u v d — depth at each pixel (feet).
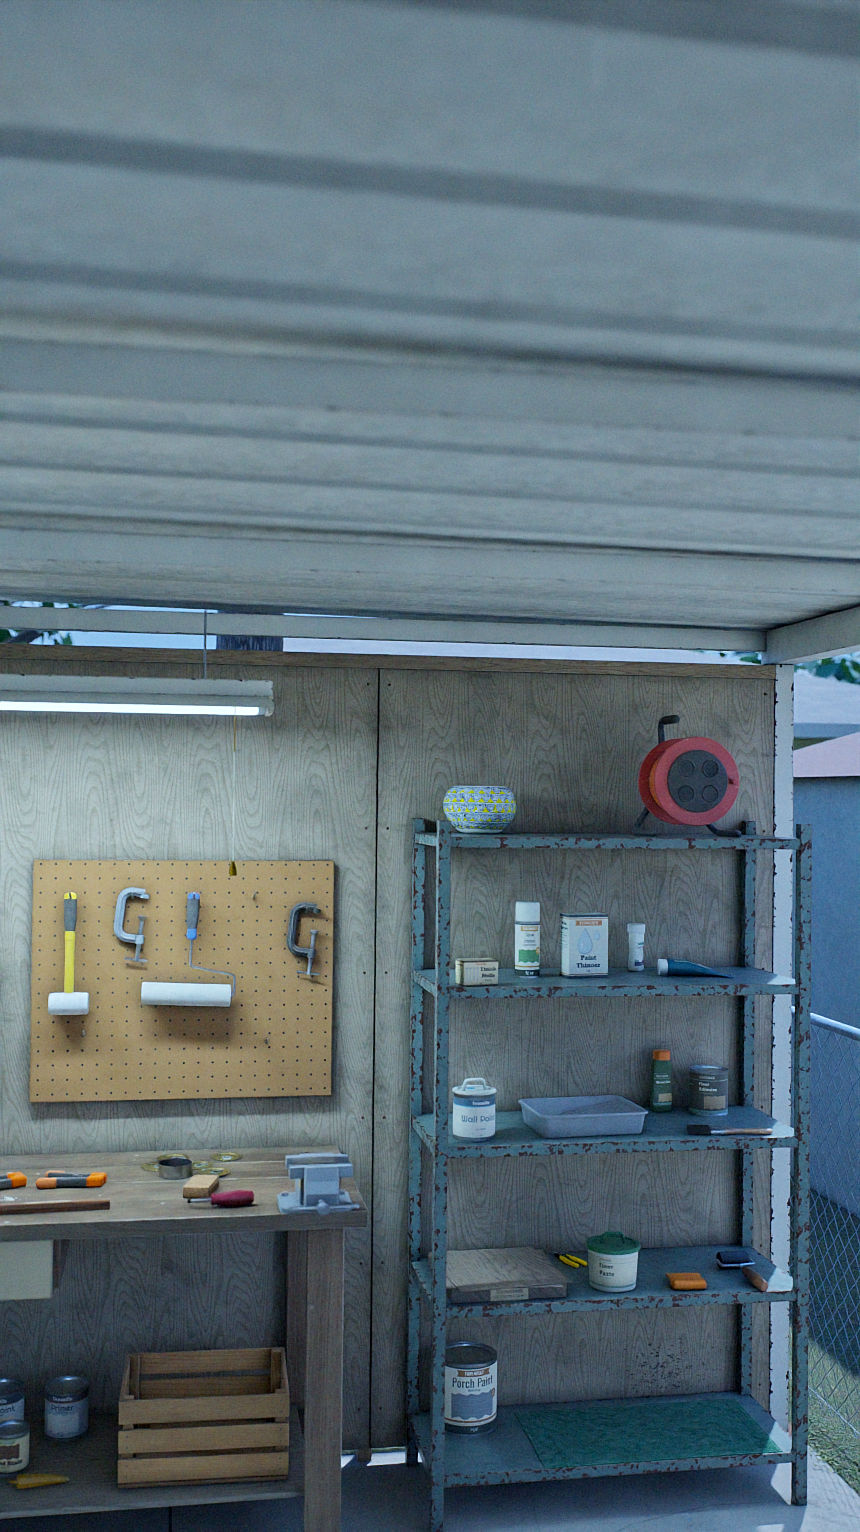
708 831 13.720
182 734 12.882
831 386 5.892
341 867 13.111
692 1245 13.635
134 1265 12.745
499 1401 13.294
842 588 9.930
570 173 3.956
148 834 12.819
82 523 9.339
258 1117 12.951
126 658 12.794
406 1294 13.159
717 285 4.780
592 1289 12.375
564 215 4.240
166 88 3.534
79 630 12.895
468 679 13.339
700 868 13.701
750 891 13.659
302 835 13.054
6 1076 12.580
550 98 3.536
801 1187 12.426
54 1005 12.340
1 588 12.503
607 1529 11.945
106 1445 11.929
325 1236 11.105
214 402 5.315
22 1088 12.602
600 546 9.705
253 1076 12.863
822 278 4.693
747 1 3.248
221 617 13.087
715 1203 13.680
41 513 9.034
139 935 12.627
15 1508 10.866
